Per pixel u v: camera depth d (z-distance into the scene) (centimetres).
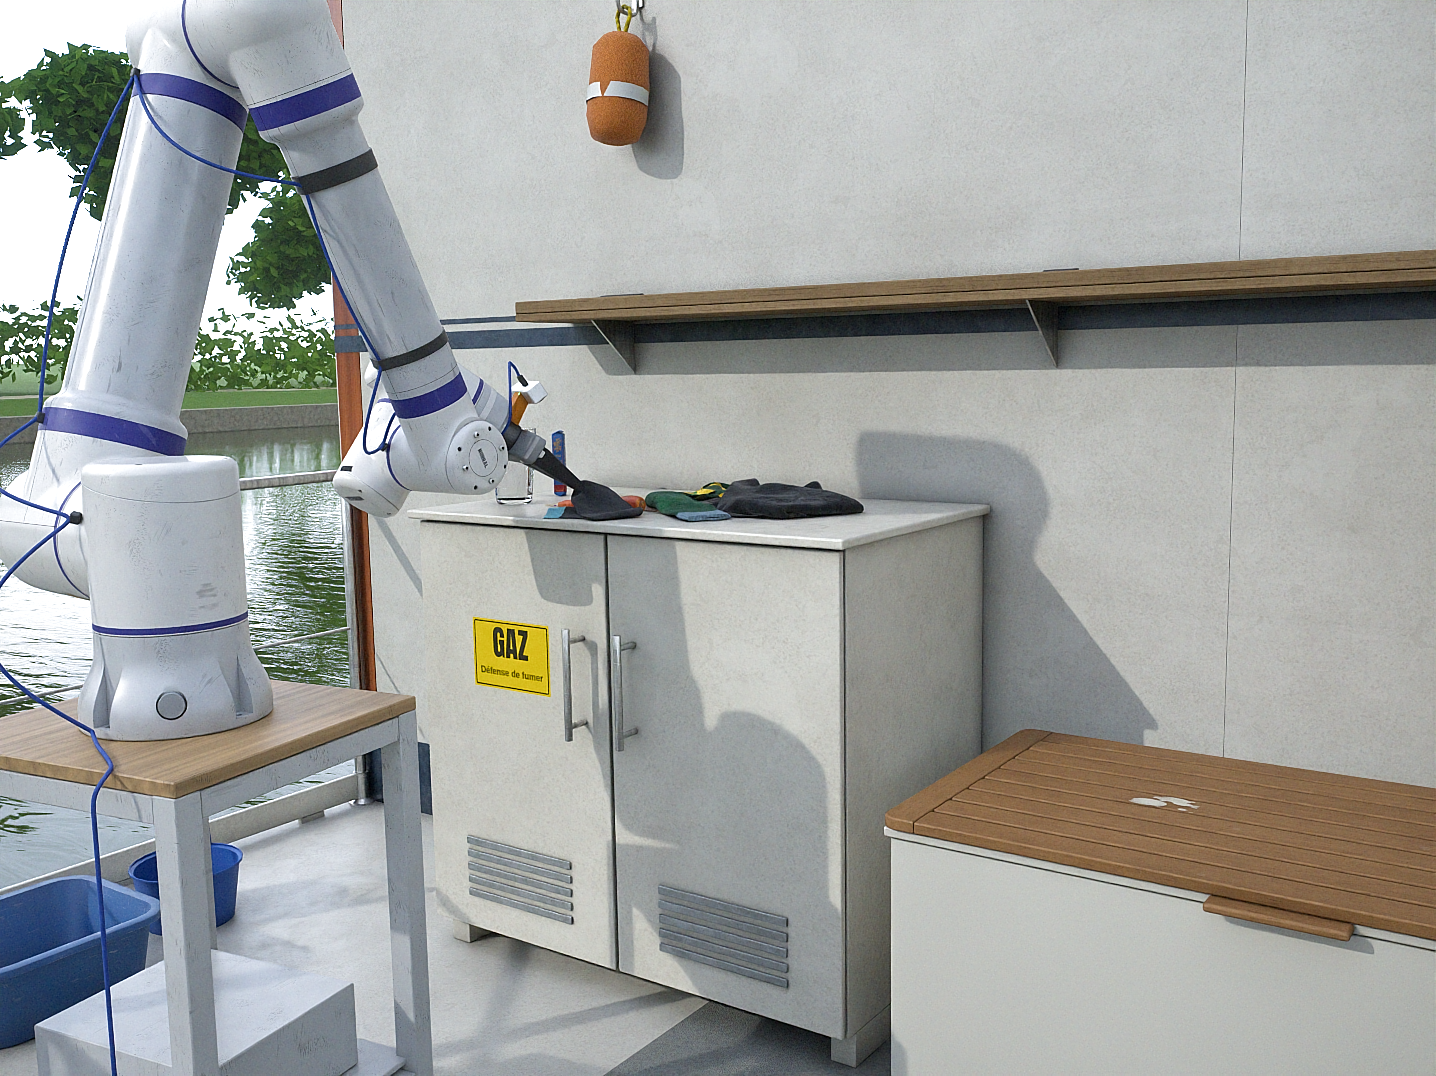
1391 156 170.1
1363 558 177.4
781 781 179.7
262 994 152.5
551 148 249.2
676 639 187.2
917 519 188.5
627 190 240.2
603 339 247.1
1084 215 193.5
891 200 210.7
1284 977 136.5
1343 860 143.8
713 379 234.1
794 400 225.1
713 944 189.1
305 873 257.2
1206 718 191.7
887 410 215.3
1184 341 187.4
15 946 214.9
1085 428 197.0
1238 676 188.4
